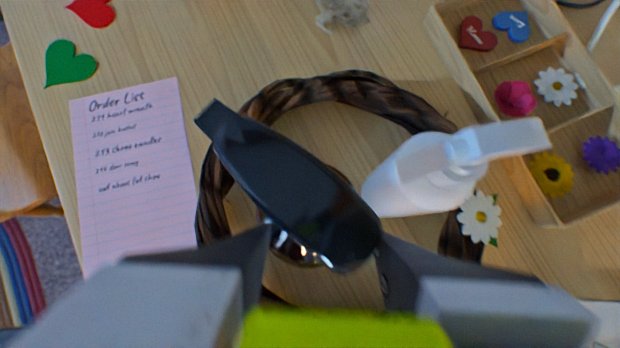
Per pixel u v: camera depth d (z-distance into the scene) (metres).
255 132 0.106
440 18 0.313
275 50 0.341
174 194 0.308
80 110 0.328
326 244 0.103
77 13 0.351
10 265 1.026
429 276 0.082
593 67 0.303
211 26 0.348
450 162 0.126
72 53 0.340
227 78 0.334
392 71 0.334
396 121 0.299
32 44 0.346
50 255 1.036
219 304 0.065
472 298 0.071
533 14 0.340
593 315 0.067
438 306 0.068
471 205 0.251
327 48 0.341
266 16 0.350
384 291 0.110
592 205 0.289
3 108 0.664
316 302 0.286
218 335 0.058
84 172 0.314
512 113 0.302
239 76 0.335
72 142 0.320
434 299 0.070
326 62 0.337
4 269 1.024
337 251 0.105
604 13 0.346
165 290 0.068
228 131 0.106
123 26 0.349
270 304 0.252
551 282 0.288
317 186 0.102
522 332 0.068
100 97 0.331
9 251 1.036
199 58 0.340
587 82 0.314
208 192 0.270
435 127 0.284
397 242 0.114
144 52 0.342
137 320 0.060
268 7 0.352
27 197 0.623
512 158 0.291
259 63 0.338
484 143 0.111
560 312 0.068
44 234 1.051
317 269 0.292
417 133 0.289
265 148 0.105
